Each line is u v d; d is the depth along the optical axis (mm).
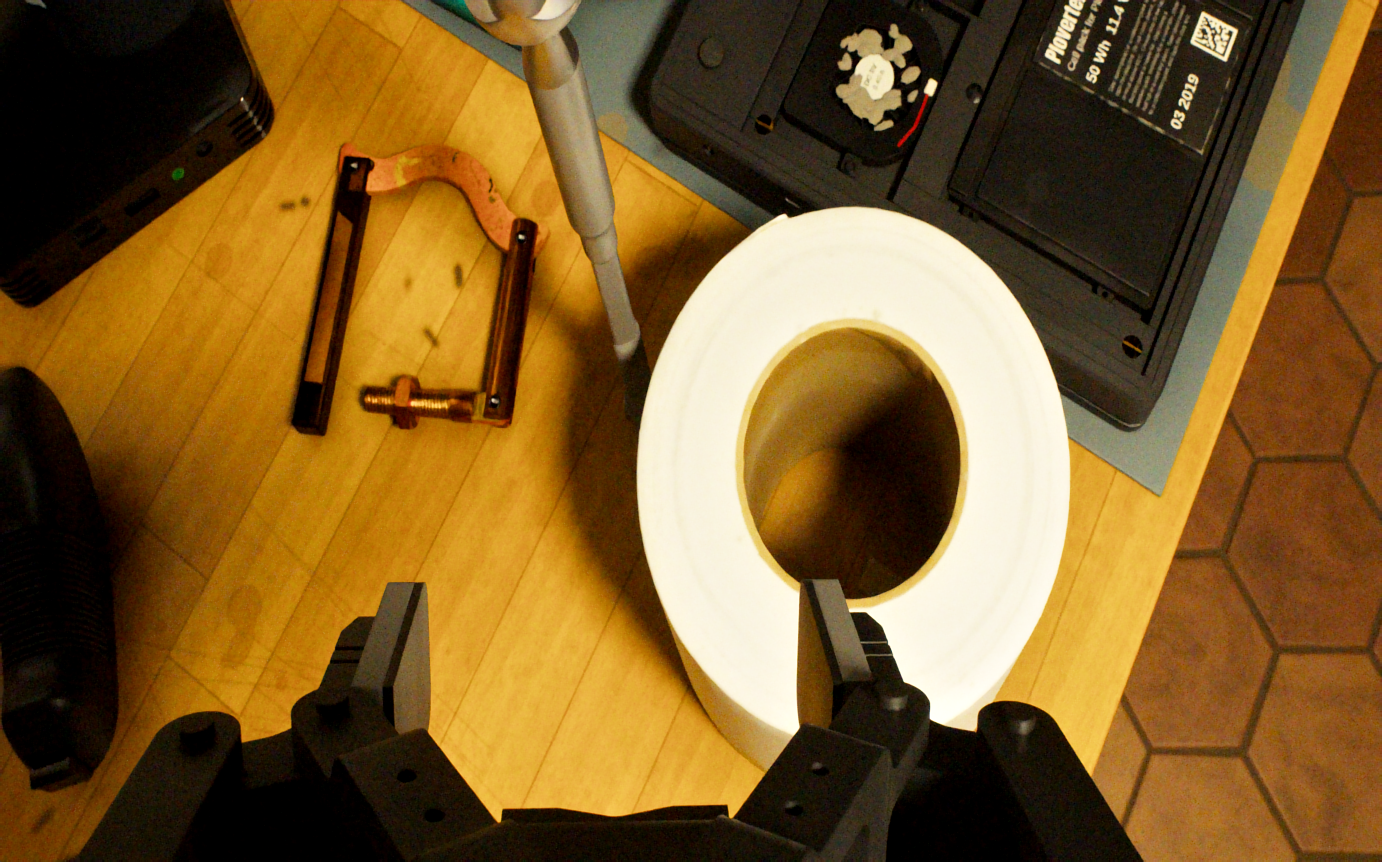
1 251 591
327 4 644
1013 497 436
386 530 568
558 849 162
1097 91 562
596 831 165
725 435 452
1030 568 430
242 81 603
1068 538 539
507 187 608
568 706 540
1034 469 439
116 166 597
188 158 605
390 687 196
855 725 187
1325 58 583
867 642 222
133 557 576
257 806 181
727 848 146
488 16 314
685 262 589
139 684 560
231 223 617
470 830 153
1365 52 1461
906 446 522
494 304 592
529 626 551
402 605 220
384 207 611
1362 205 1413
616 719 537
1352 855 1244
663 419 457
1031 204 551
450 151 607
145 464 588
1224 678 1296
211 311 605
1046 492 436
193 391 595
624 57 618
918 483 535
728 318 464
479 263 598
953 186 556
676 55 583
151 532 579
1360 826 1247
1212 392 549
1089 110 560
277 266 608
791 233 471
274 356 596
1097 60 566
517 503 566
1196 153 551
